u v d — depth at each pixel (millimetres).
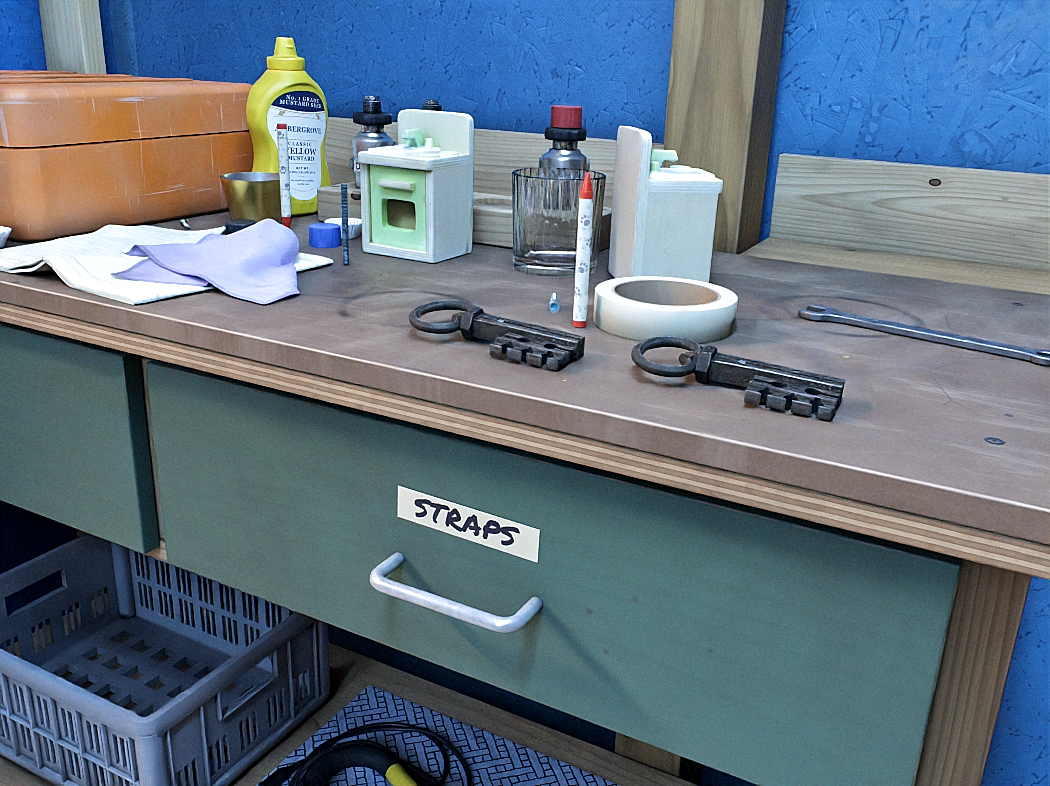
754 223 1001
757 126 940
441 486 629
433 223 849
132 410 768
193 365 673
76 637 1368
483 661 656
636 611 583
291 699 1208
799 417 525
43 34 1420
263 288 736
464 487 620
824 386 541
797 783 563
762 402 546
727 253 957
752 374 557
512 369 587
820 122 1020
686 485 513
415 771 1163
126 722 998
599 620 598
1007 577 490
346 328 658
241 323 661
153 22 1430
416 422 590
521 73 1169
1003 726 1112
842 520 476
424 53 1225
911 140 983
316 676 1247
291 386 633
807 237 1039
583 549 589
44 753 1116
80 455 812
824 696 538
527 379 570
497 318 633
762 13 885
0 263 782
